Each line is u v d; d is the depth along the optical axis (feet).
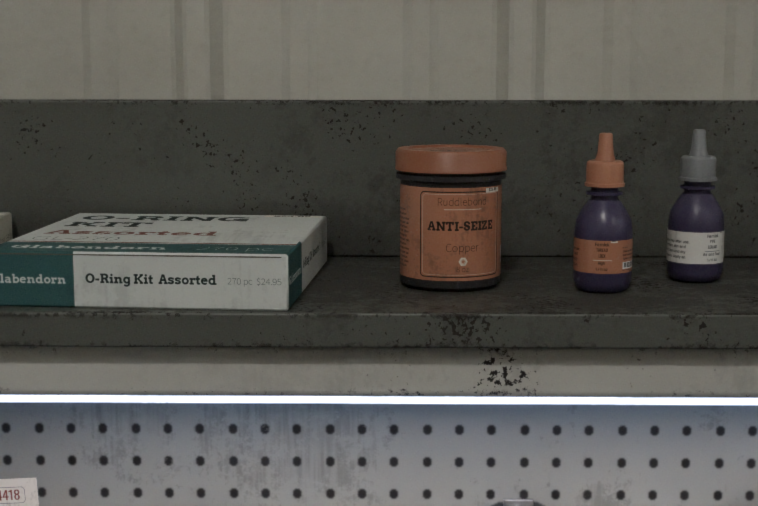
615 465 3.335
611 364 2.628
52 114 3.232
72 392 2.654
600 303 2.667
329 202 3.256
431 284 2.787
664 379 2.631
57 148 3.244
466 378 2.636
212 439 3.338
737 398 2.654
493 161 2.764
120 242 2.726
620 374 2.631
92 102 3.226
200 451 3.344
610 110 3.213
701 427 3.317
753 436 3.319
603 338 2.570
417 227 2.788
